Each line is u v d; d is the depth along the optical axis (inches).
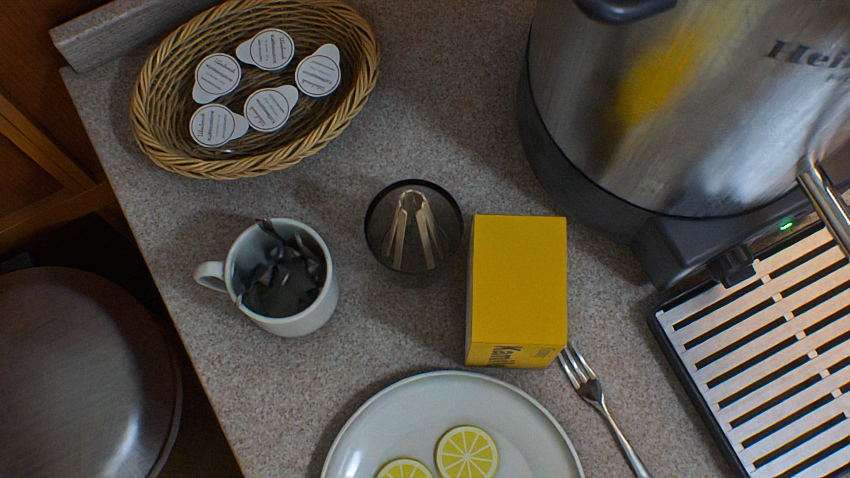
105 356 42.14
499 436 30.91
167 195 33.30
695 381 30.72
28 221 44.71
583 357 31.87
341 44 34.39
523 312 26.86
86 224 49.65
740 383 30.69
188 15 34.27
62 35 32.24
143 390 42.03
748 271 29.90
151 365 42.54
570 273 32.58
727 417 30.42
